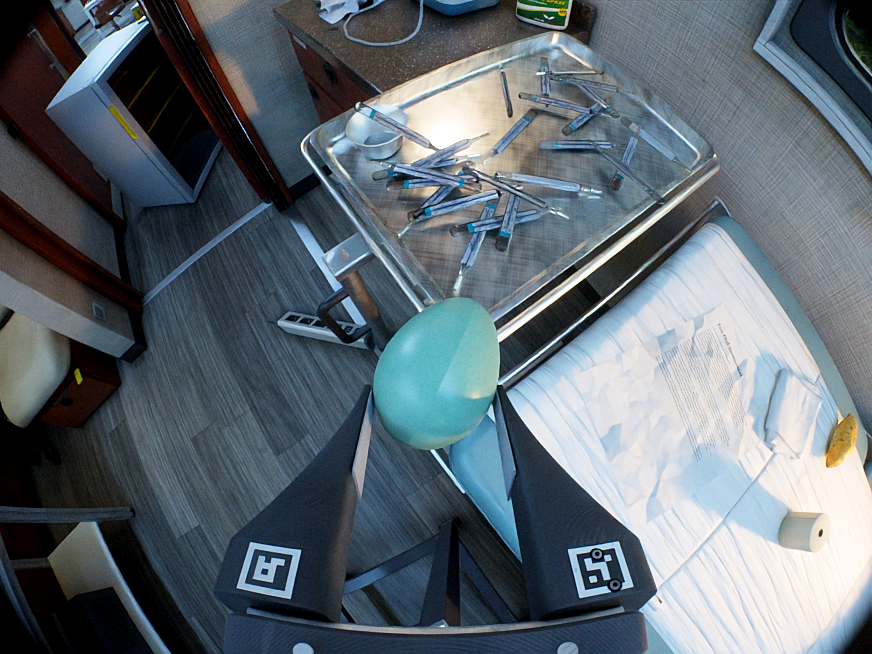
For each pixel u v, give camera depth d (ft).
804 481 1.292
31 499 3.500
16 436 3.844
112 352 3.950
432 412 0.548
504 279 1.242
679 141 1.437
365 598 3.478
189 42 2.249
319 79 2.642
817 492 1.259
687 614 1.164
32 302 2.445
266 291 4.615
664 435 1.438
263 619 0.259
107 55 2.723
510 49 1.561
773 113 1.300
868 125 0.787
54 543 3.416
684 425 1.445
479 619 3.371
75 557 2.772
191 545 3.626
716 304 1.609
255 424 4.106
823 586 1.052
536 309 1.162
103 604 2.350
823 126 1.053
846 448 1.175
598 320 1.675
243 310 4.548
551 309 4.415
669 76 1.760
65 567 2.696
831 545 1.137
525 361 1.655
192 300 4.630
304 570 0.323
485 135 1.368
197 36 2.283
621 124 1.462
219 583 0.293
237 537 0.347
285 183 4.663
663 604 1.199
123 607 2.609
